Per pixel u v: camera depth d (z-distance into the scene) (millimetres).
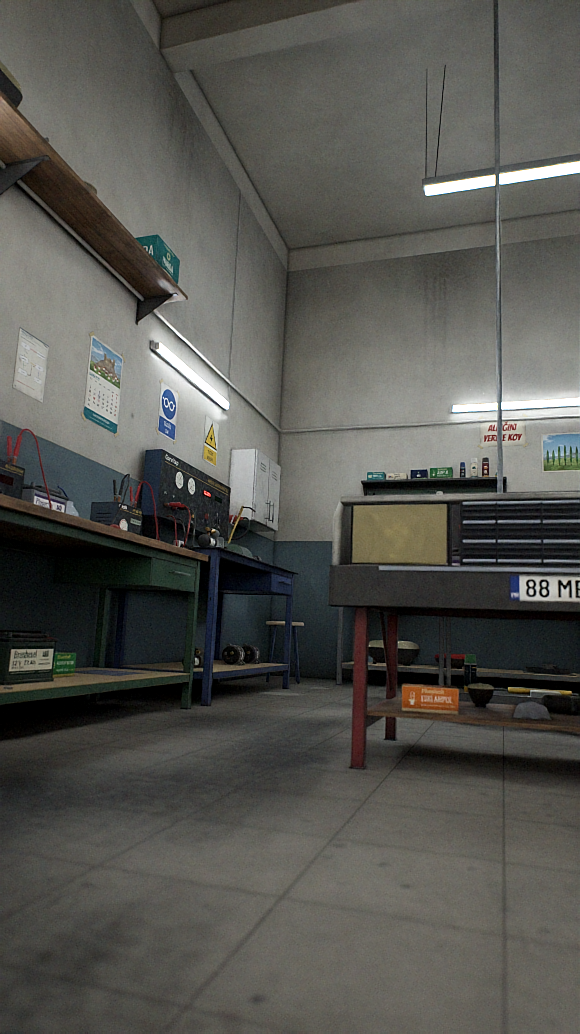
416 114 5178
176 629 4581
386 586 2043
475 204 6213
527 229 6341
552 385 6018
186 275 4774
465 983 794
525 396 6074
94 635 3660
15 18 3102
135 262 3725
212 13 4332
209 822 1411
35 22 3236
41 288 3262
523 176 4127
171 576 3219
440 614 2680
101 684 2650
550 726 1948
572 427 5903
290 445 6687
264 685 5112
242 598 5748
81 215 3318
